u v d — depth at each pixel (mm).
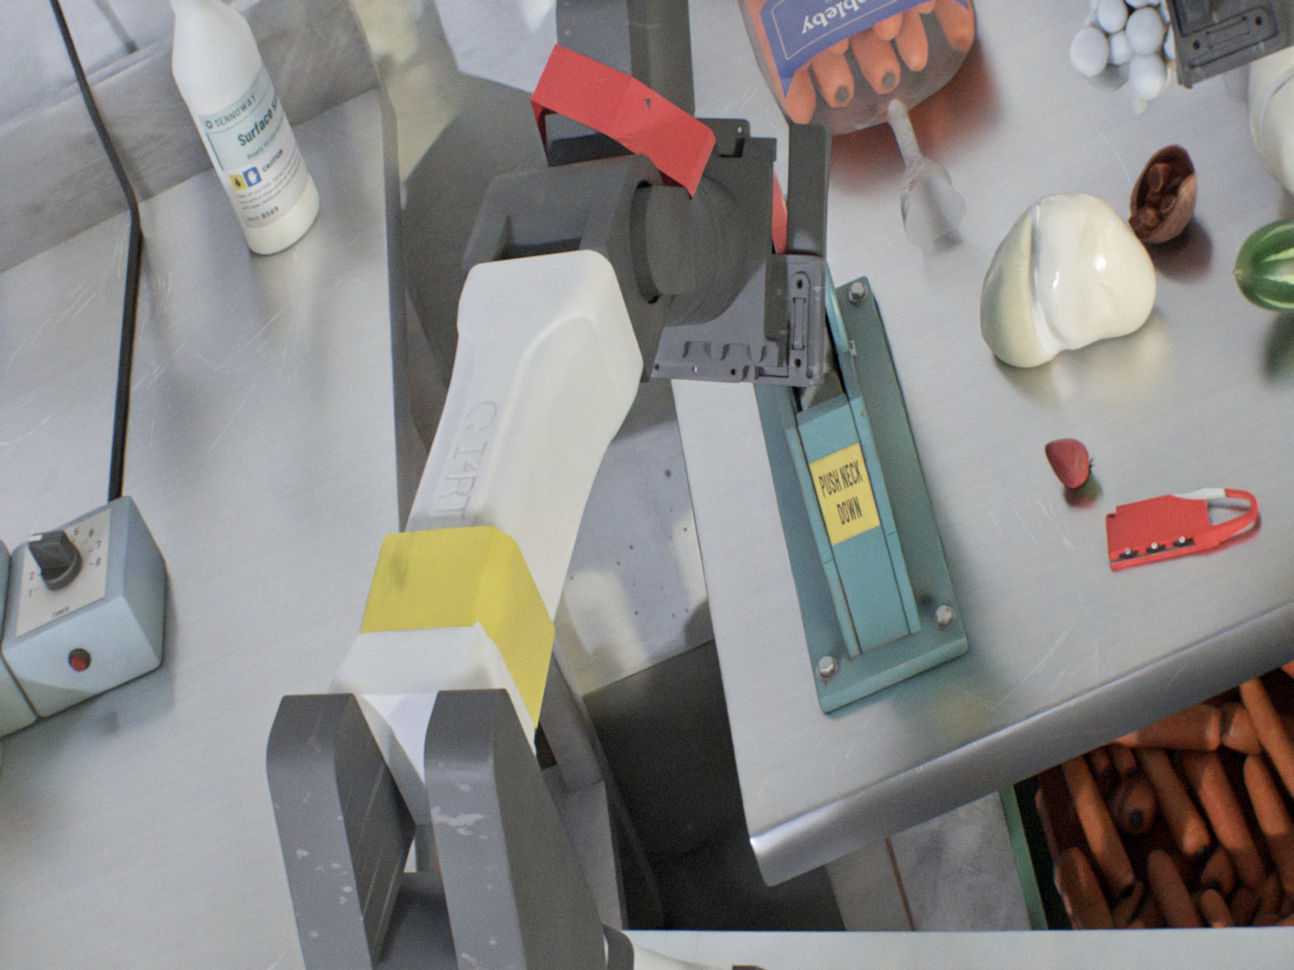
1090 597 1153
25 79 1712
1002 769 1139
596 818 2080
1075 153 1369
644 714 2206
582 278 799
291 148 1598
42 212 1726
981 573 1191
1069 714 1123
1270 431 1175
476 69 1770
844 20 1438
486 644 704
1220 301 1247
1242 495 1146
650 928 2240
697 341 1005
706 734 2235
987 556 1196
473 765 670
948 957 1092
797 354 1007
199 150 1717
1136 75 983
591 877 2039
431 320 1903
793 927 2225
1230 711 1761
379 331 1517
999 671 1146
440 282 1882
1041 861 1851
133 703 1376
